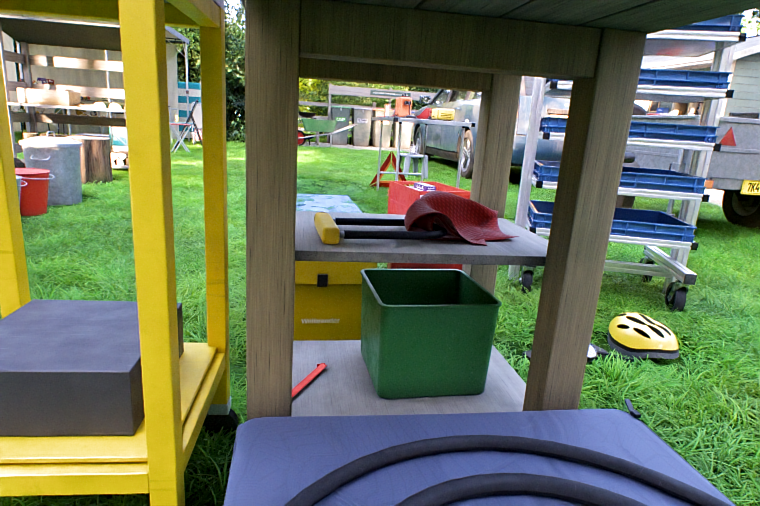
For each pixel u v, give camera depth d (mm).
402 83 1130
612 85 756
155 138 558
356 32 689
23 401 687
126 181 4477
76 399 694
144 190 571
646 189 1938
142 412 749
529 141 2117
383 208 3945
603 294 2065
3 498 845
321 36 683
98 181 4248
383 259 849
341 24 683
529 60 733
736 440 1186
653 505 656
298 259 827
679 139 1876
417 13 694
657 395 1285
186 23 854
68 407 696
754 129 3216
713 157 3225
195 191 4163
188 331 1496
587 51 742
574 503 651
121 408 704
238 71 10927
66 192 3381
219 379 961
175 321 641
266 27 666
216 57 870
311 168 6583
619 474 712
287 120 701
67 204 3405
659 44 1908
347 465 661
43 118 5100
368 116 13238
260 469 675
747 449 1117
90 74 9523
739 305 2104
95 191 3834
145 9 524
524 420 830
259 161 710
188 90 10334
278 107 695
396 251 857
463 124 3709
